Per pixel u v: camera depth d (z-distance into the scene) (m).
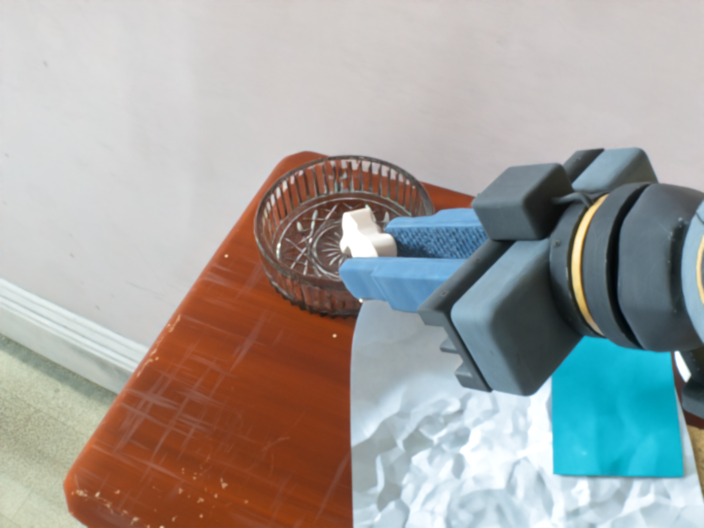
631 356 0.563
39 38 0.846
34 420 1.413
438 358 0.575
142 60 0.795
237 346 0.593
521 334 0.352
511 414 0.543
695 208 0.308
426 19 0.609
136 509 0.518
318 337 0.594
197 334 0.601
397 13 0.617
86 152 0.962
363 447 0.536
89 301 1.260
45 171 1.042
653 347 0.325
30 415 1.420
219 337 0.599
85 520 0.529
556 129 0.624
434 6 0.597
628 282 0.316
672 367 0.557
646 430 0.521
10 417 1.419
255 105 0.767
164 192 0.943
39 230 1.172
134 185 0.963
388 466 0.527
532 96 0.613
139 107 0.851
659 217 0.307
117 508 0.519
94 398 1.436
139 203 0.985
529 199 0.363
